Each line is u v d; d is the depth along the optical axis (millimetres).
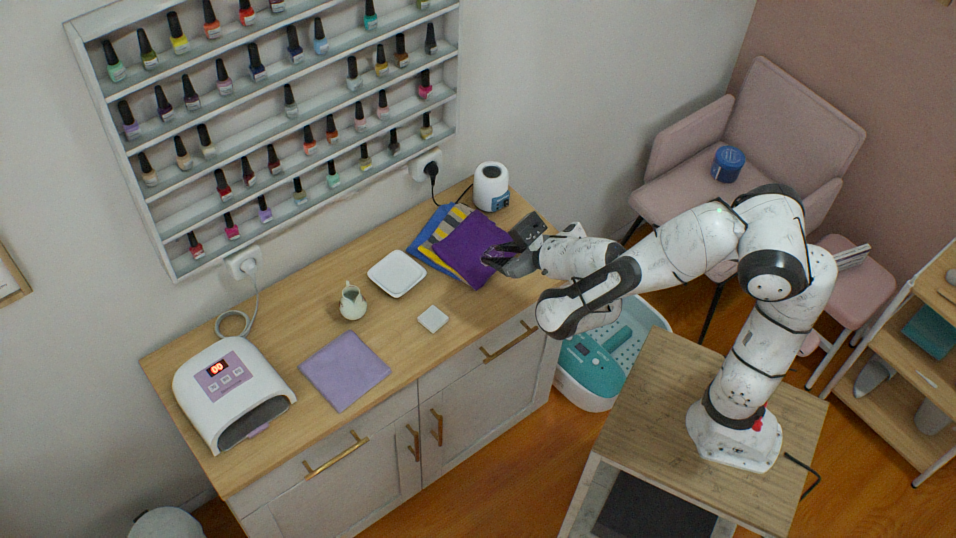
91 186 1429
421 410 2028
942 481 2577
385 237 2045
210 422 1627
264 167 1680
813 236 2898
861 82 2415
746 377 1487
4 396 1624
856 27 2334
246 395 1655
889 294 2546
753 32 2667
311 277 1963
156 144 1457
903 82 2293
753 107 2728
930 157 2339
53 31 1185
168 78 1378
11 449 1743
